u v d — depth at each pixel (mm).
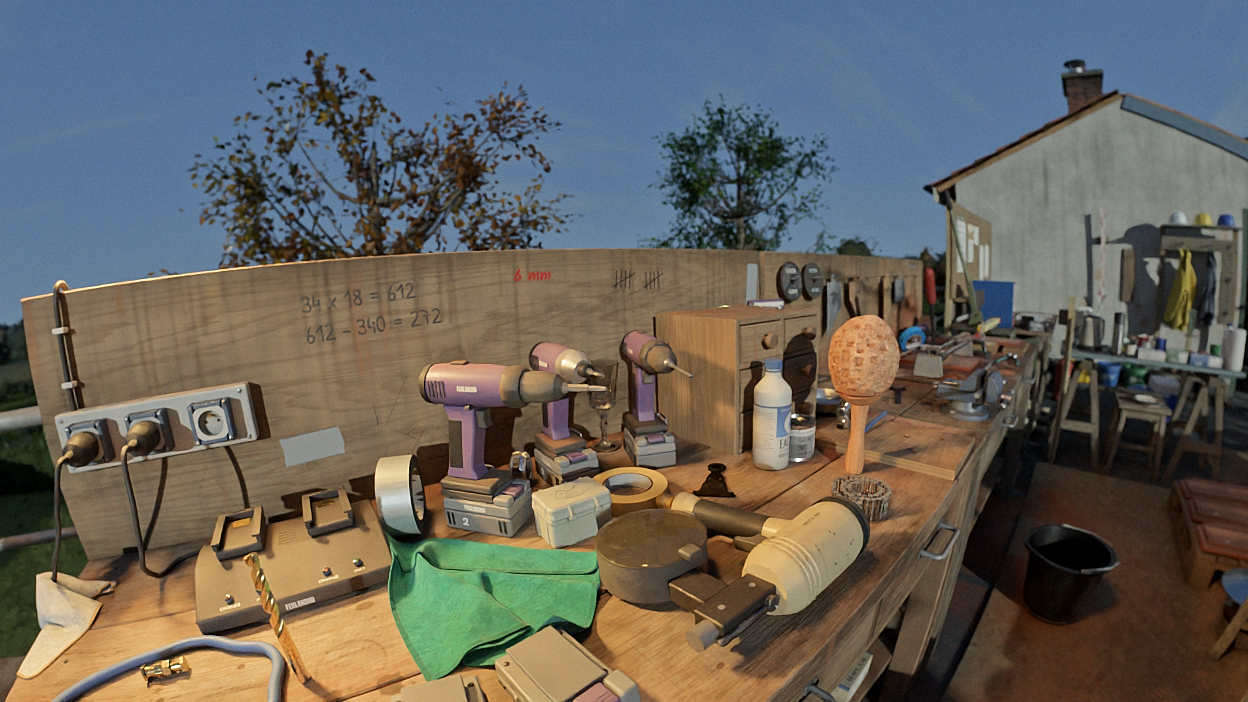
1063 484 1927
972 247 3034
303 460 625
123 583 374
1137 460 1975
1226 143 2197
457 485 612
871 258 1785
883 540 531
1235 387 2779
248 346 559
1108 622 973
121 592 357
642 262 1015
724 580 493
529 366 871
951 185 4999
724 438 878
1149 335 3305
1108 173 3399
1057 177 3891
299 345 609
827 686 458
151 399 452
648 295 1037
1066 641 977
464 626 399
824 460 804
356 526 517
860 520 471
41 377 348
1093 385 2029
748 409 869
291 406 609
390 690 325
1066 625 1039
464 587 461
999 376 909
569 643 354
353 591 452
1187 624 788
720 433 886
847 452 740
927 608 869
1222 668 562
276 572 419
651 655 384
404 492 554
